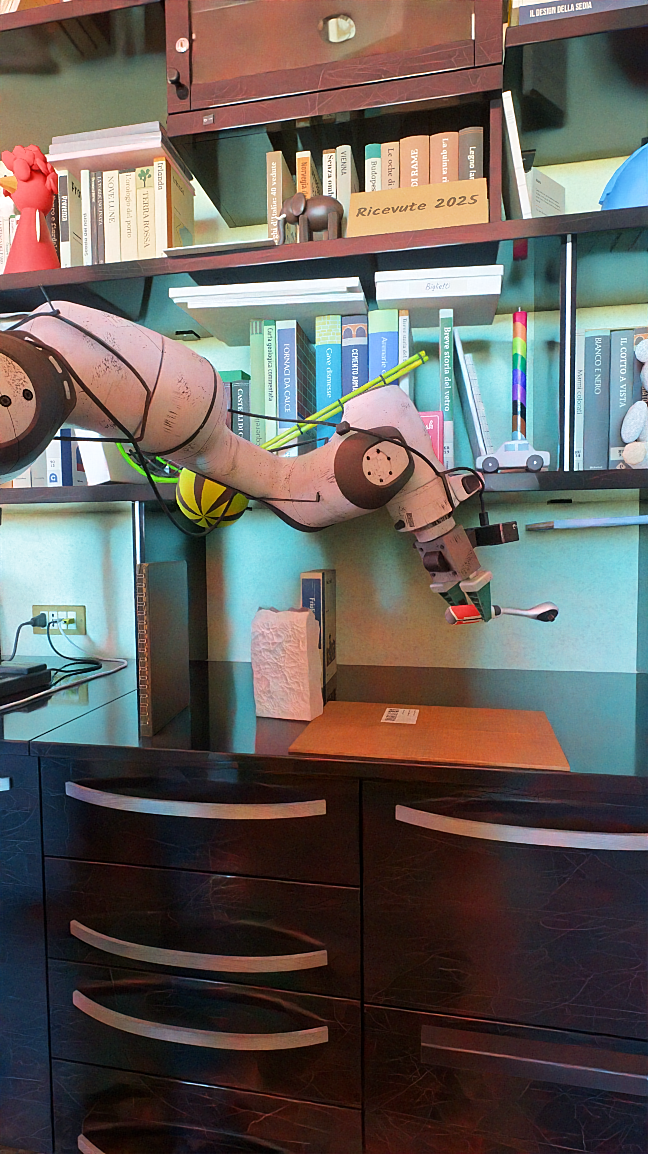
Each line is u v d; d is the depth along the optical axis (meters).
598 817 0.712
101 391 0.531
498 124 0.953
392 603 1.314
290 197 1.005
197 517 0.944
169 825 0.817
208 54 1.132
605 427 1.048
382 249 0.965
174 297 1.028
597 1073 0.699
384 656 1.324
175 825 0.815
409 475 0.724
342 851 0.773
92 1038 0.858
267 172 1.052
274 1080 0.809
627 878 0.709
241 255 1.008
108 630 1.446
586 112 1.055
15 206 1.256
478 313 1.034
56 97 1.226
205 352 1.362
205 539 1.384
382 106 0.965
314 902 0.784
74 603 1.459
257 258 1.003
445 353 1.011
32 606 1.475
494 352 1.245
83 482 1.205
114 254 1.096
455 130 1.023
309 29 1.079
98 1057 0.858
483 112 0.981
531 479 0.942
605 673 1.209
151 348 0.548
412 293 0.971
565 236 0.920
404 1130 0.779
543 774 0.701
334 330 1.039
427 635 1.304
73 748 0.815
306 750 0.770
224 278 1.053
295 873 0.787
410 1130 0.777
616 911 0.714
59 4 1.043
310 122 1.000
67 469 1.154
